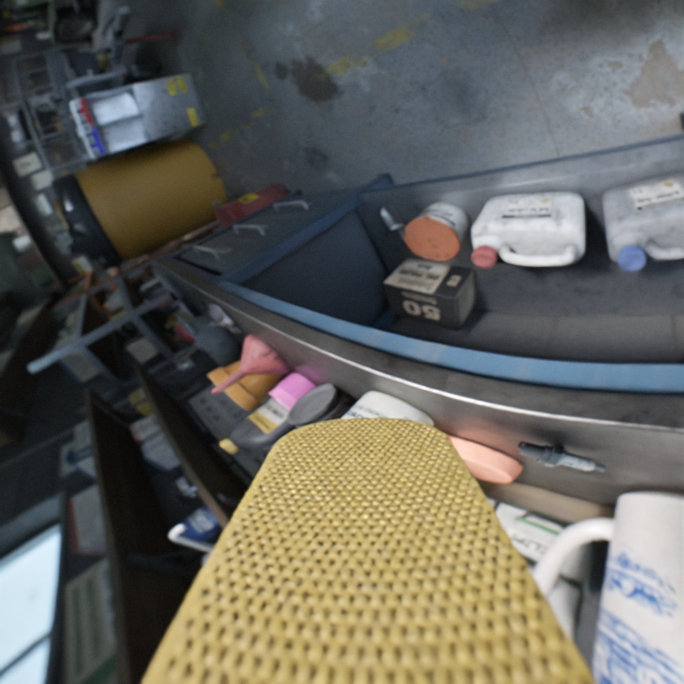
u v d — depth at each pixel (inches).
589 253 23.31
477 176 29.27
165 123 72.59
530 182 25.52
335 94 47.41
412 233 32.41
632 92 20.33
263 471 3.13
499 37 27.69
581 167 21.42
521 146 31.94
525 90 28.70
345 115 48.18
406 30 34.52
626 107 21.45
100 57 62.93
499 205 25.95
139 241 74.38
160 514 12.06
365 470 3.11
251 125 67.06
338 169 55.22
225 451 23.34
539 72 26.66
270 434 14.92
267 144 66.35
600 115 23.92
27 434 23.88
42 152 68.55
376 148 47.24
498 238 22.60
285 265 35.14
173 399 35.45
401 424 4.88
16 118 138.87
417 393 7.86
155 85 69.06
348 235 42.86
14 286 126.43
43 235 149.43
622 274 20.98
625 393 3.92
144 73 72.96
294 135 58.86
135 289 111.46
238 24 54.07
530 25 24.71
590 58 22.07
